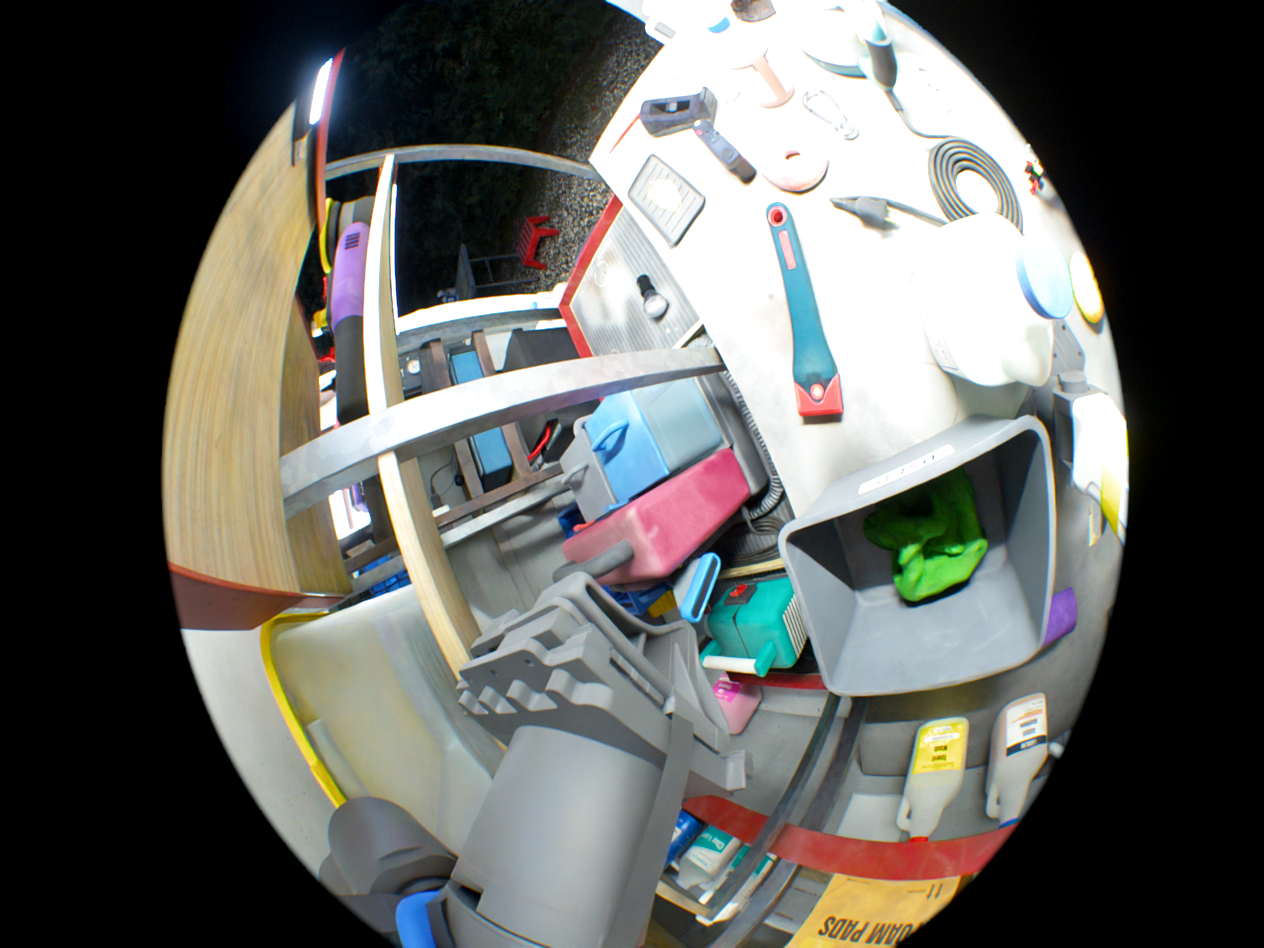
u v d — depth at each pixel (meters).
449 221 1.888
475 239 2.452
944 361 0.166
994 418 0.128
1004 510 0.157
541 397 0.231
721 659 0.539
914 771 0.197
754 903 0.123
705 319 0.421
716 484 0.462
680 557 0.377
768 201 0.280
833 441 0.337
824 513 0.238
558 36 0.695
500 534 0.890
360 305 0.217
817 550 0.316
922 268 0.136
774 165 0.231
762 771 0.620
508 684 0.069
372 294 0.156
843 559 0.352
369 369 0.148
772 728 0.767
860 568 0.343
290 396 0.232
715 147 0.243
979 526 0.177
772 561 0.617
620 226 0.637
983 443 0.113
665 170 0.353
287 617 0.106
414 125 0.814
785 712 0.798
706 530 0.418
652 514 0.369
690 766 0.062
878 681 0.228
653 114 0.284
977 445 0.118
